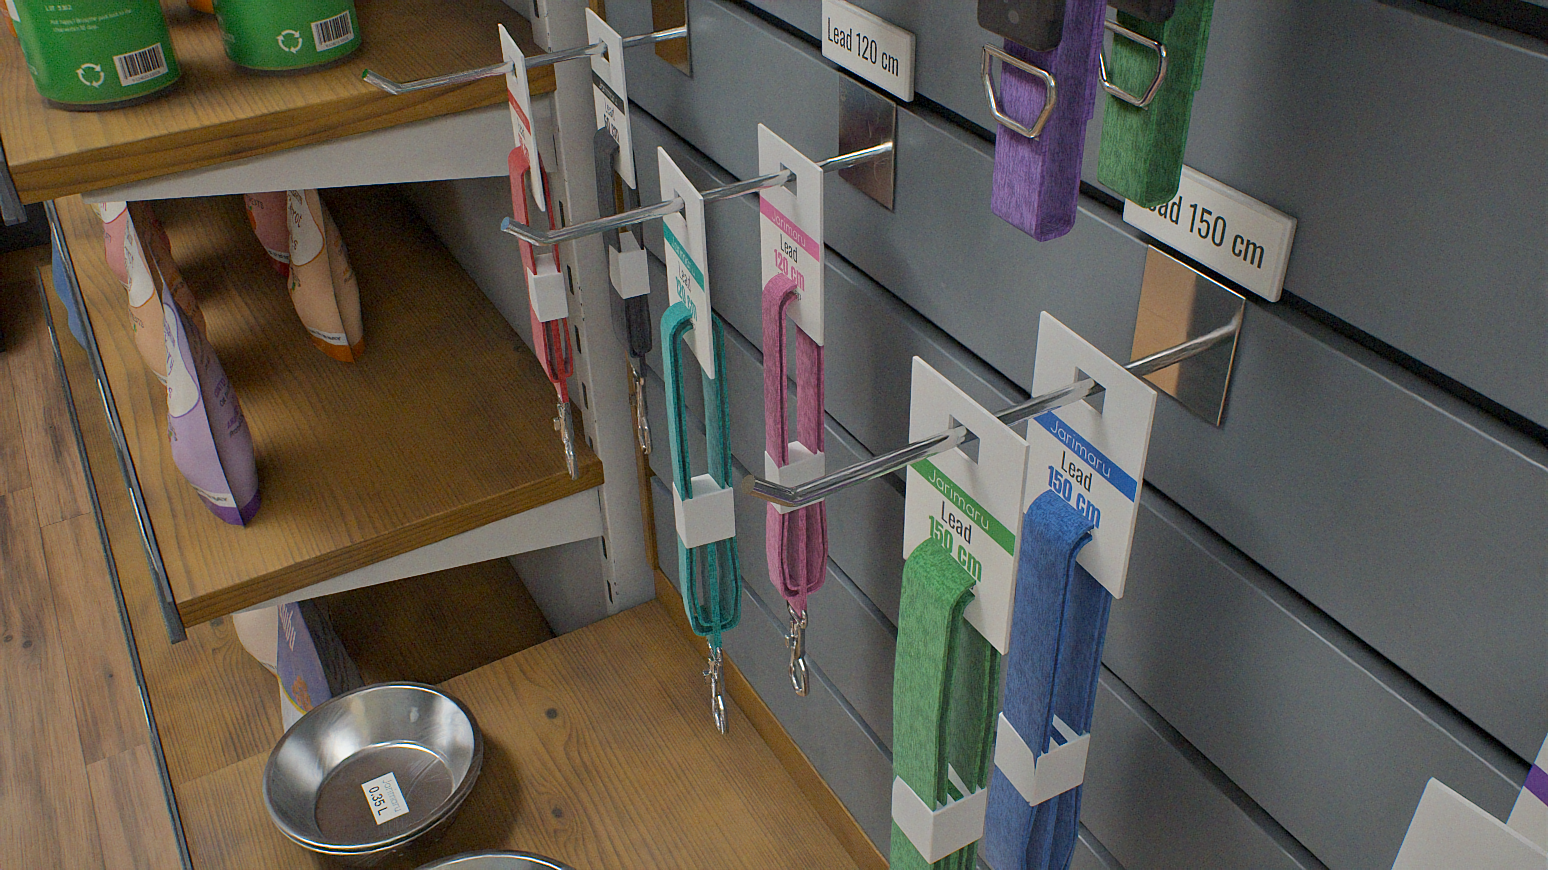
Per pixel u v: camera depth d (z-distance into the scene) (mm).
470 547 1022
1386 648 414
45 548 1832
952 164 539
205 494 966
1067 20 353
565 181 893
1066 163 372
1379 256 372
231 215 1395
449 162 857
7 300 2412
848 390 681
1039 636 489
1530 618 365
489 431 1061
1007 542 413
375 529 962
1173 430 470
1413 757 418
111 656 1656
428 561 1009
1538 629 364
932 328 605
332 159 818
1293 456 424
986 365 579
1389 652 414
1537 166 323
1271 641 460
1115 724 560
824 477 395
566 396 804
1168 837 552
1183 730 520
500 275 1178
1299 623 445
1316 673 445
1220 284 426
